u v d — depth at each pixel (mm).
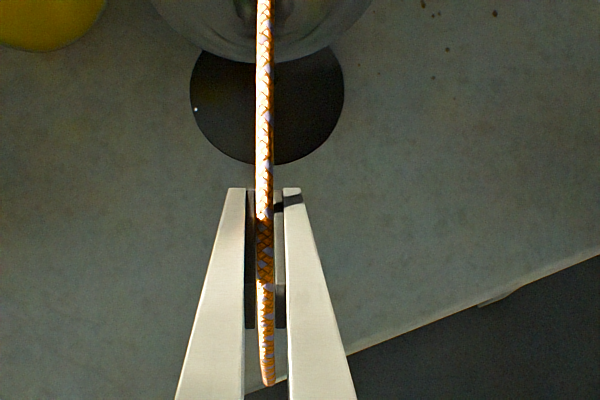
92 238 444
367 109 460
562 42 469
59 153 453
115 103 459
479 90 462
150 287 440
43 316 436
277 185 451
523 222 448
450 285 442
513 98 462
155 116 458
